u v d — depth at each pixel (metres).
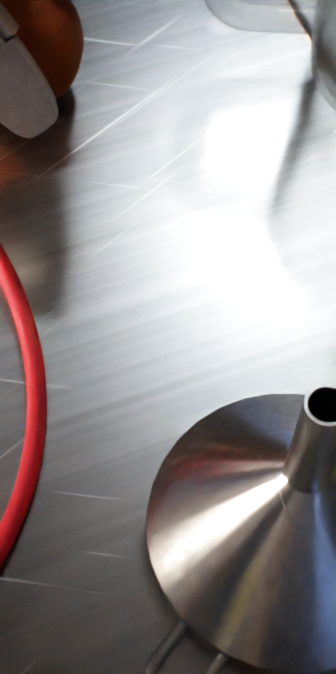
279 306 0.431
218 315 0.429
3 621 0.372
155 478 0.388
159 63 0.489
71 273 0.437
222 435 0.379
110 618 0.373
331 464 0.324
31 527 0.387
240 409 0.393
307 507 0.340
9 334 0.423
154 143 0.468
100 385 0.414
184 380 0.415
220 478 0.362
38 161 0.463
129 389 0.413
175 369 0.417
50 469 0.397
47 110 0.404
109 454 0.401
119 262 0.440
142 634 0.370
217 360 0.419
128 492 0.394
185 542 0.365
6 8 0.434
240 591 0.353
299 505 0.340
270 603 0.351
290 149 0.468
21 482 0.387
